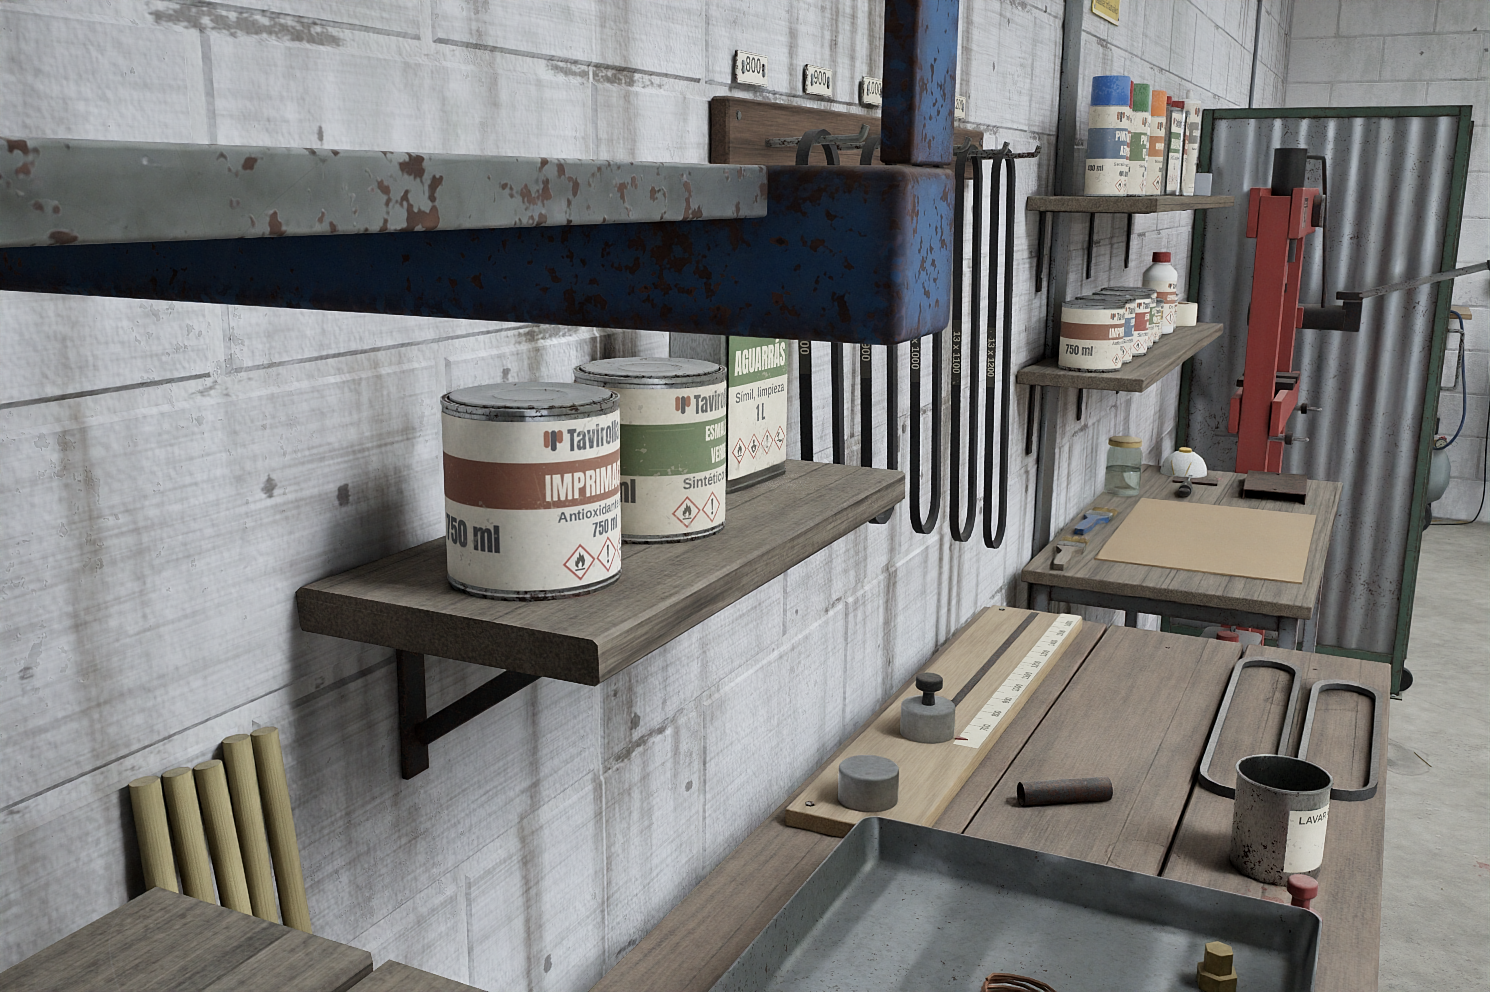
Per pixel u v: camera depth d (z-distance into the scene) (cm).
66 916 72.1
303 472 84.5
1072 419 288.3
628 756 127.0
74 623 70.6
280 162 17.3
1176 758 161.0
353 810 92.0
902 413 187.0
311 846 88.6
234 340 78.3
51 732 70.1
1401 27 615.4
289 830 83.1
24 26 64.5
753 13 133.5
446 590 83.9
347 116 84.5
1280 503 301.3
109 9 68.9
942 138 31.6
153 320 72.9
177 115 72.9
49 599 69.1
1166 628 445.6
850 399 169.4
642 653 79.8
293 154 17.4
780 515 103.7
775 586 153.5
